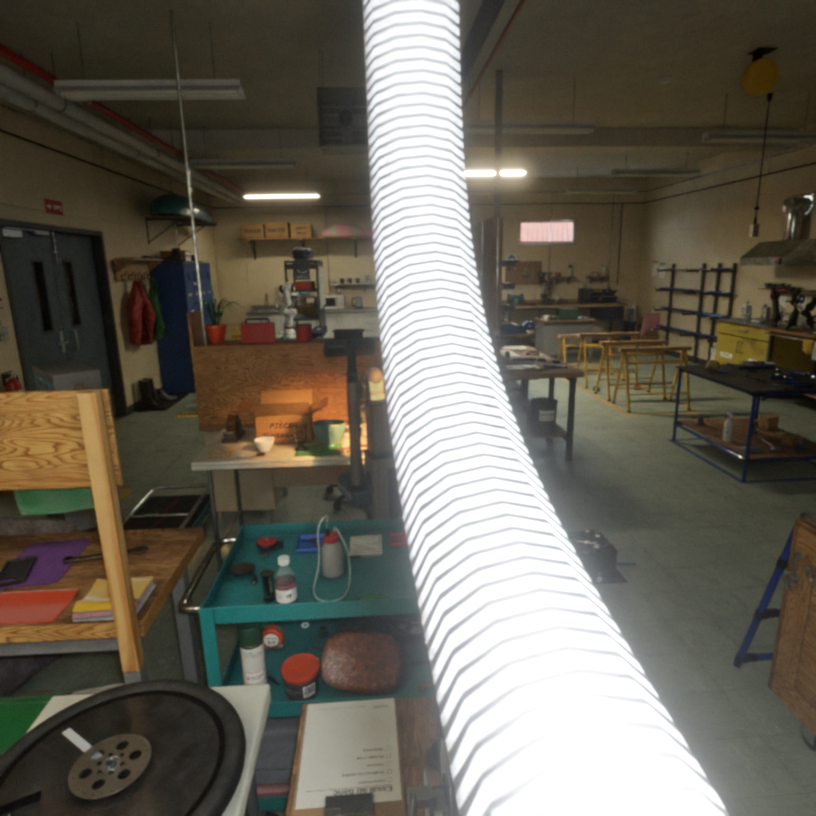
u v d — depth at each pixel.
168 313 7.557
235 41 4.010
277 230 10.247
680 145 6.898
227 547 3.461
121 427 6.171
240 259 10.735
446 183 0.201
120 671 2.398
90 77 4.677
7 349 4.526
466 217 0.206
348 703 1.387
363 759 1.227
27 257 4.976
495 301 5.159
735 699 2.179
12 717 1.754
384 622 1.901
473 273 0.197
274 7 3.498
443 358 0.165
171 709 1.182
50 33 3.792
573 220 11.005
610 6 3.565
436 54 0.203
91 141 6.011
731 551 3.295
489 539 0.115
